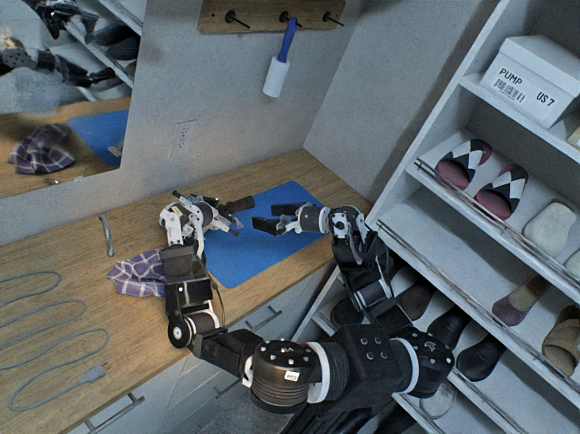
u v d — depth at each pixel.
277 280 1.329
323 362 0.807
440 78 1.511
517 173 1.252
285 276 1.352
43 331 0.983
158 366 1.019
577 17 1.242
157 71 1.116
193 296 0.910
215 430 1.903
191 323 0.902
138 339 1.047
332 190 1.764
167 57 1.111
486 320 1.308
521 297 1.371
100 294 1.094
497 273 1.439
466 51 1.438
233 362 0.838
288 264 1.392
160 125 1.244
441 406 1.559
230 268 1.292
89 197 1.227
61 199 1.160
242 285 1.269
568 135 1.098
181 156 1.397
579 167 1.348
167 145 1.318
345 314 1.689
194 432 1.782
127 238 1.243
